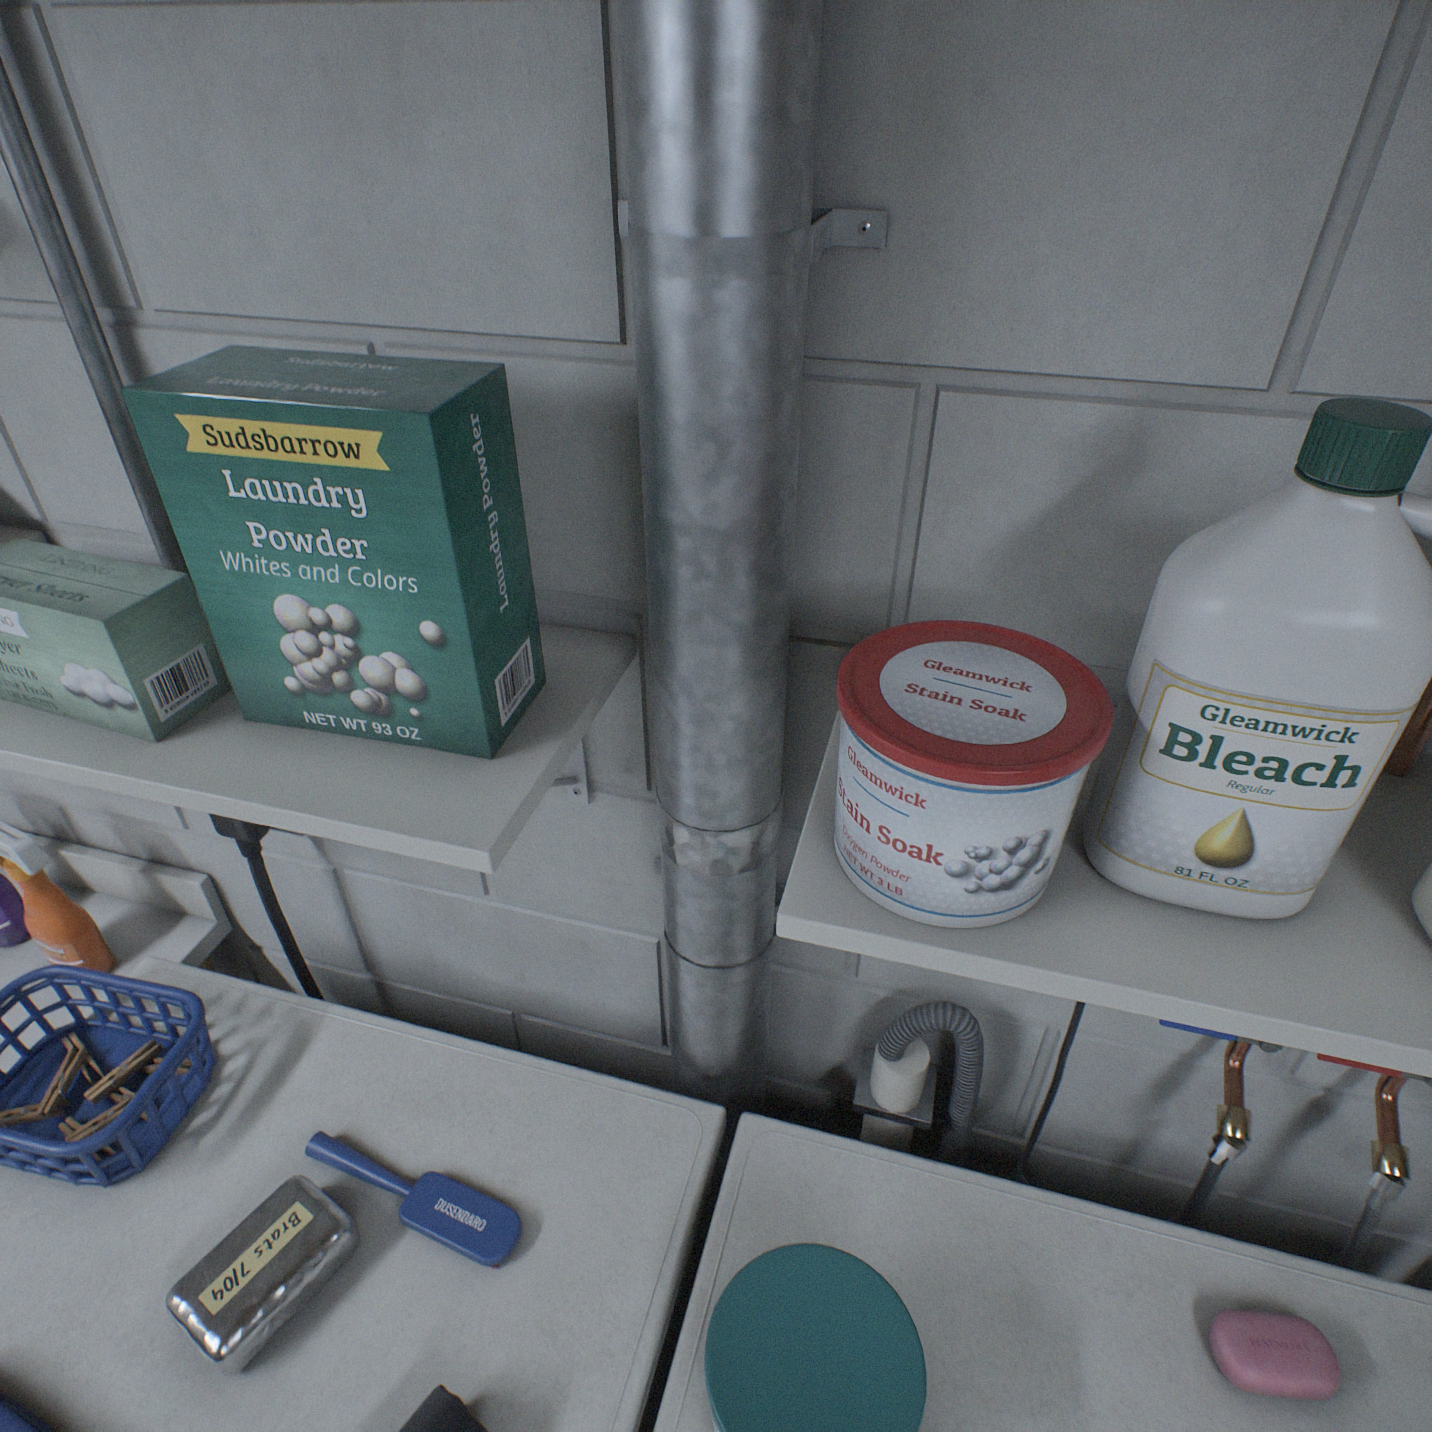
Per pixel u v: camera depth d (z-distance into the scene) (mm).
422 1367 723
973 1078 909
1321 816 469
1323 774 453
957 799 459
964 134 516
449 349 678
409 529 545
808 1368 637
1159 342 548
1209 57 470
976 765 444
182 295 711
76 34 620
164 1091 909
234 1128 883
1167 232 516
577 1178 843
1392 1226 940
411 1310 756
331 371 562
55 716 684
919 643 537
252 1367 724
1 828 1021
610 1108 898
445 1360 727
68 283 699
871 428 624
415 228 632
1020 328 564
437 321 666
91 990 946
